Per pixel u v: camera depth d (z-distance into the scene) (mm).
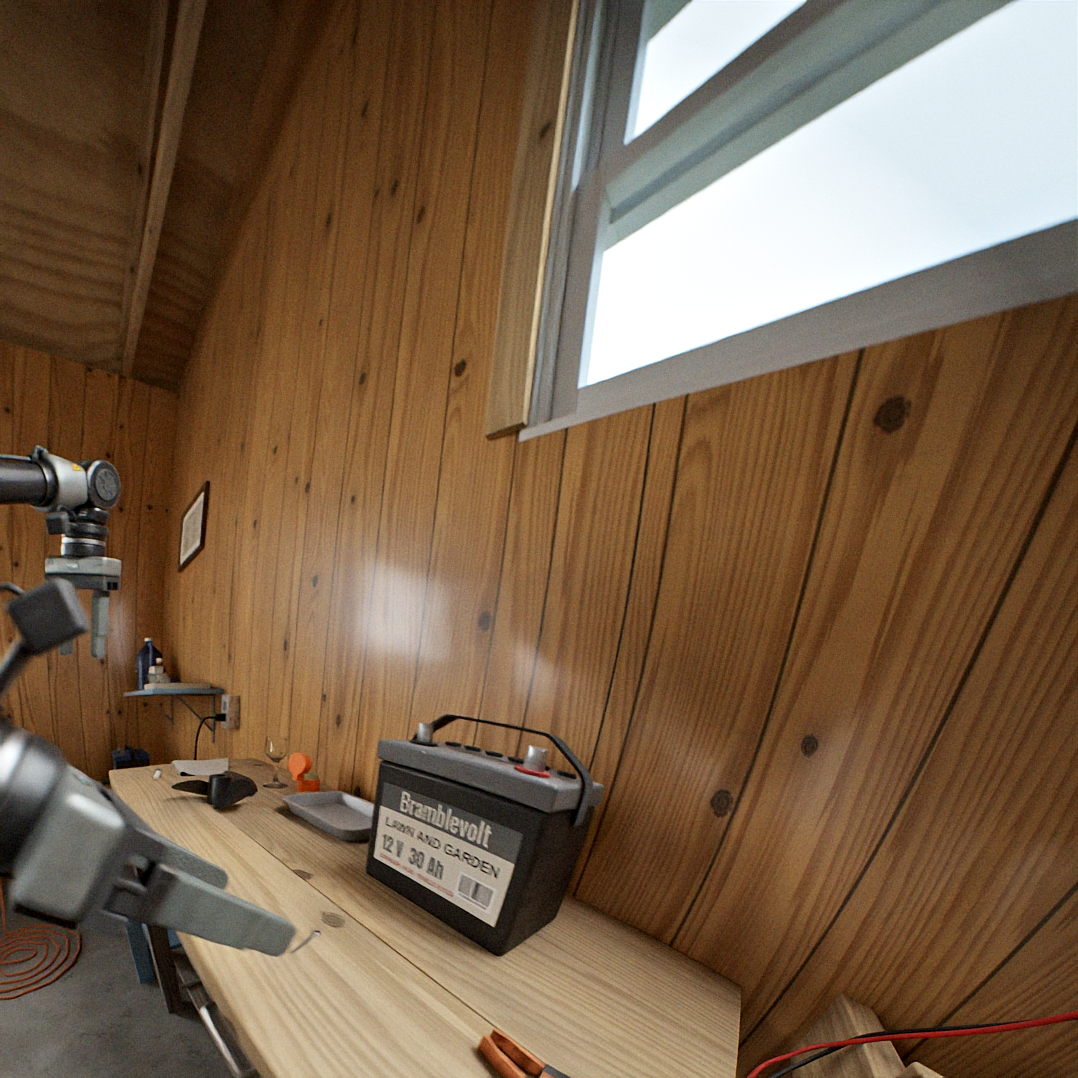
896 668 136
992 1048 108
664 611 275
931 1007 146
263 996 256
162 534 1524
